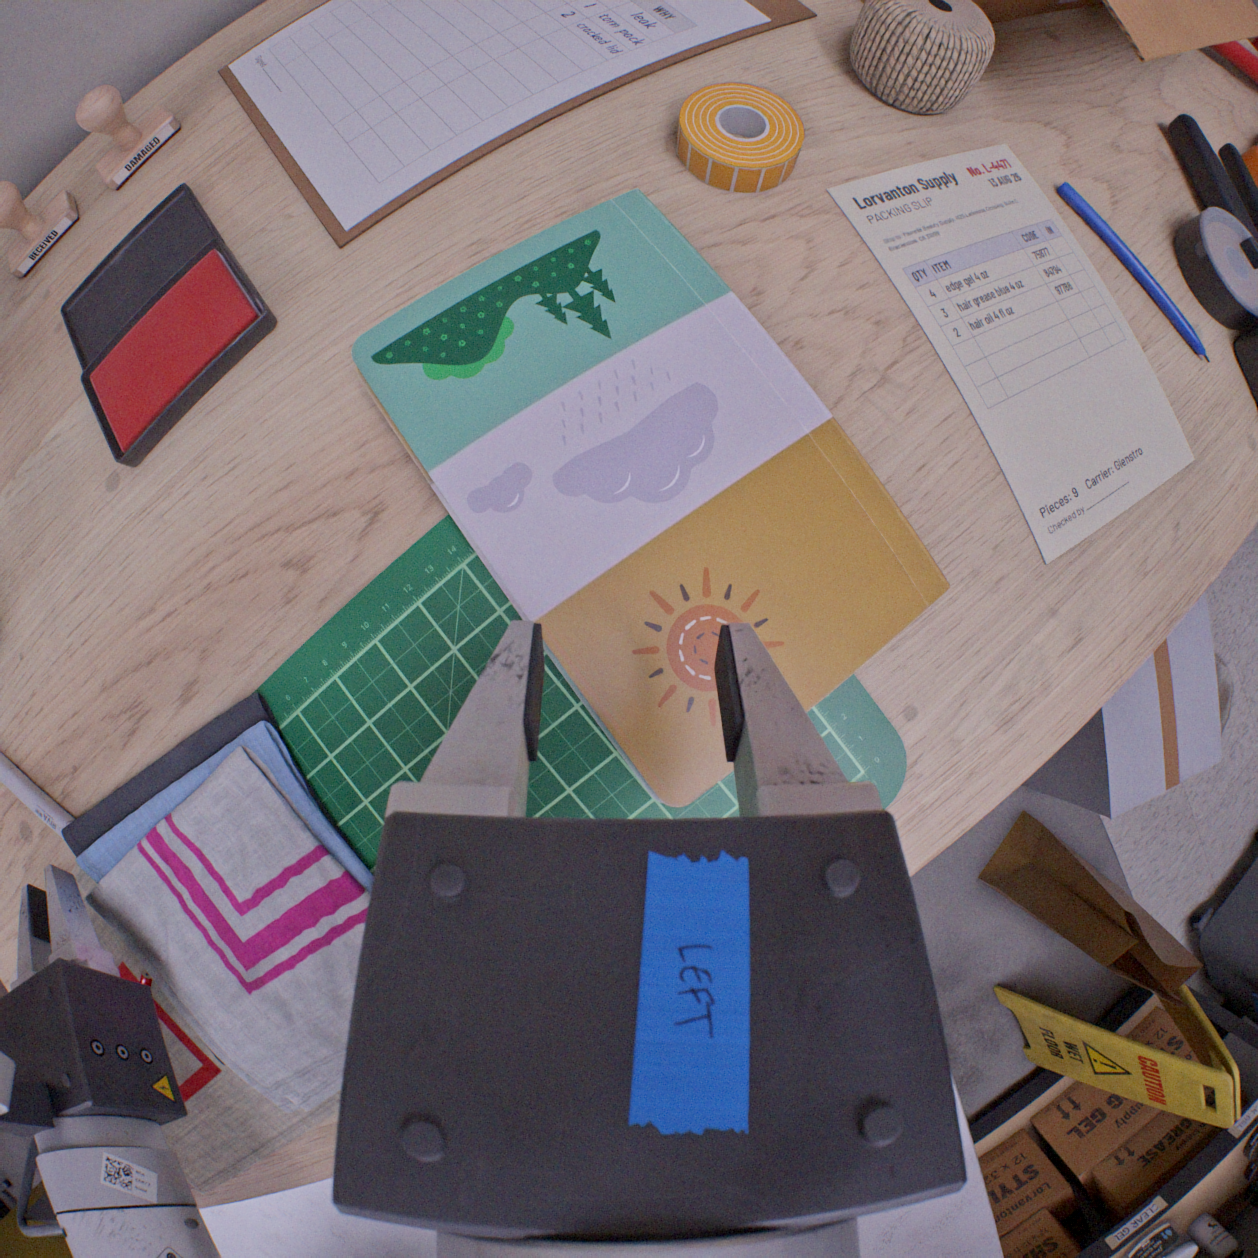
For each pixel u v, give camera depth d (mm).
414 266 293
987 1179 998
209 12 281
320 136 290
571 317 268
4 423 291
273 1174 284
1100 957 767
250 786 265
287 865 272
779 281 294
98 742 288
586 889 102
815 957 94
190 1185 283
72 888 251
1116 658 293
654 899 101
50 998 182
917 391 294
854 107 297
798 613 267
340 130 290
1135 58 301
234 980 274
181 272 279
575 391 265
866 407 294
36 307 292
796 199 295
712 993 90
